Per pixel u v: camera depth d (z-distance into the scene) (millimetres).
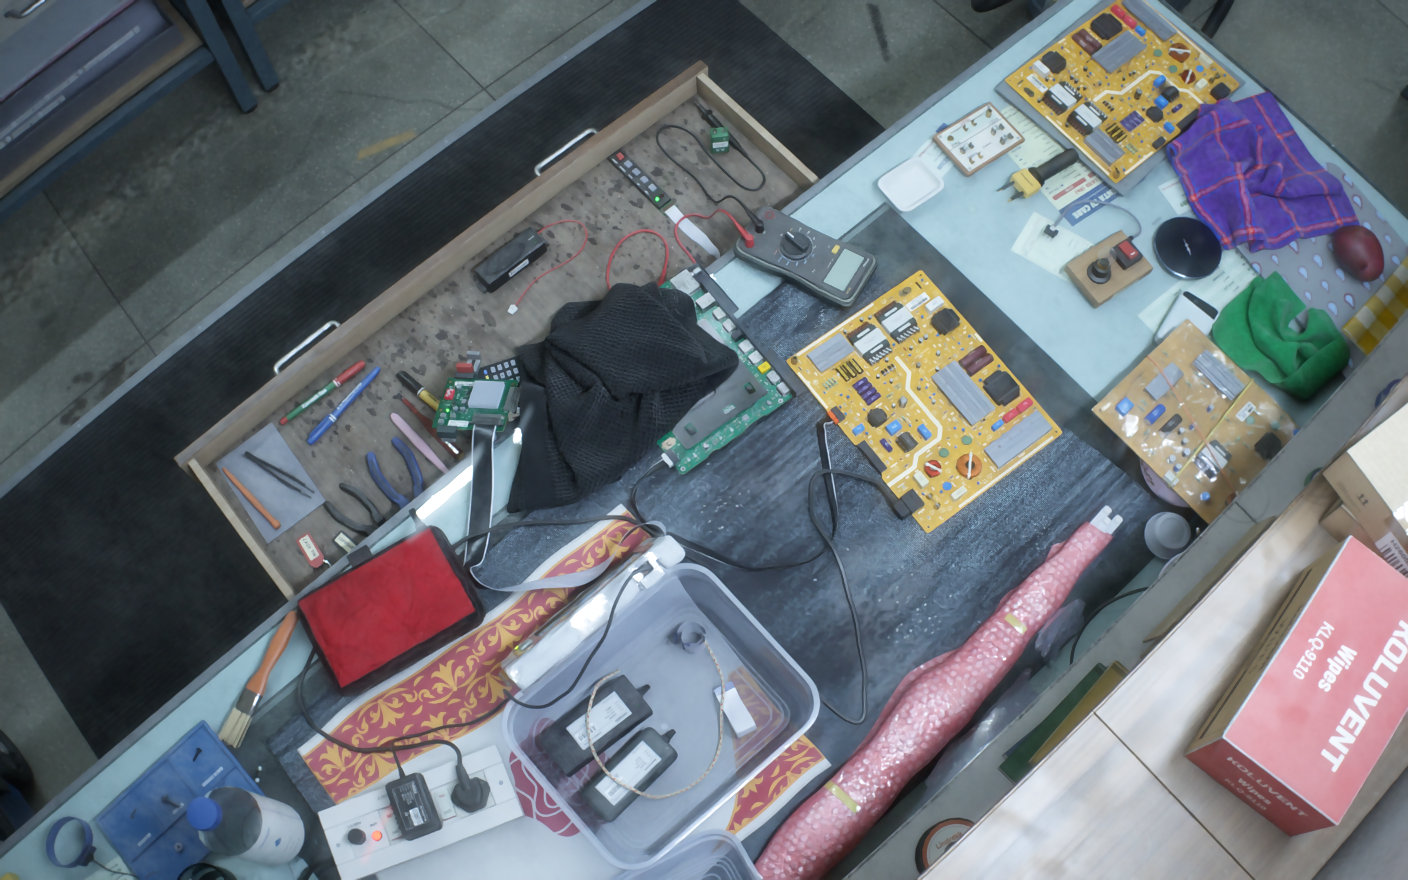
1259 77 2907
